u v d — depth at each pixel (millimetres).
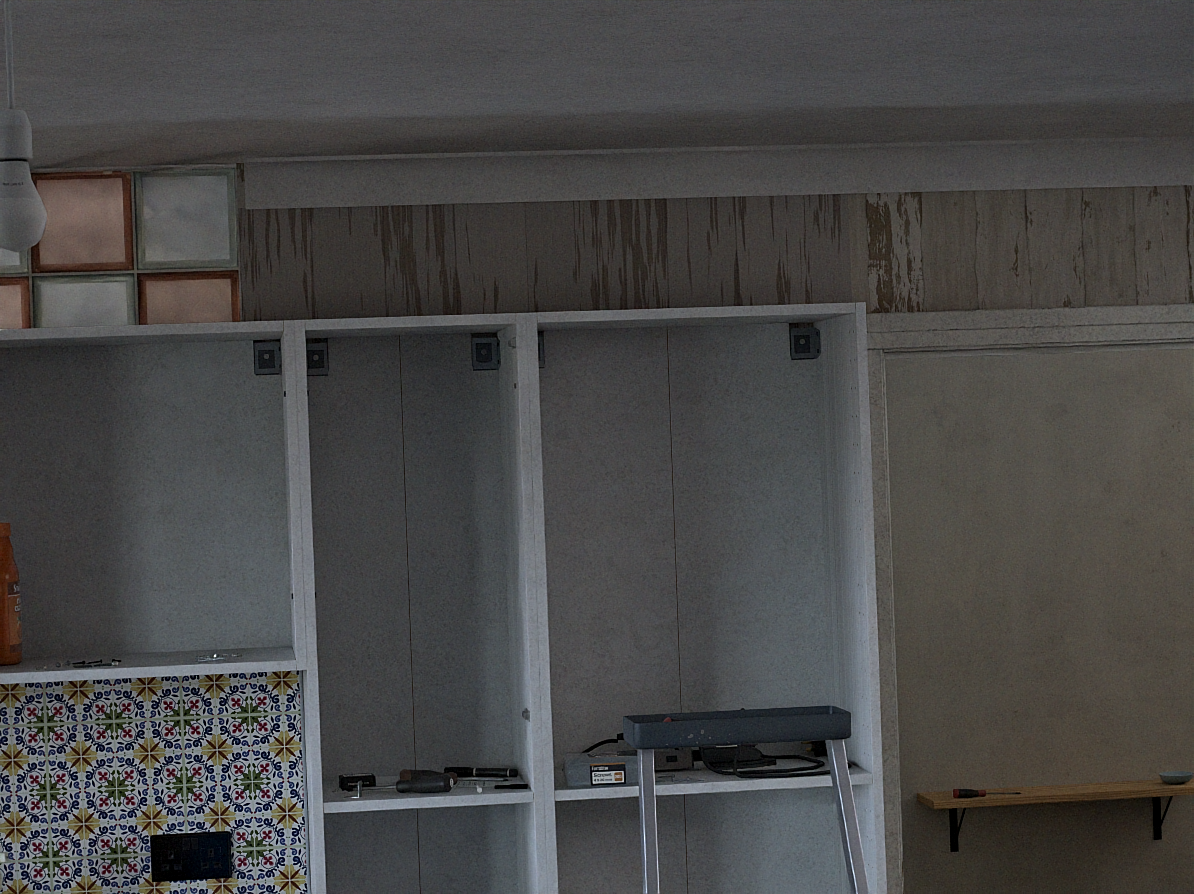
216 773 5131
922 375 6866
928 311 5297
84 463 5084
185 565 5107
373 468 5151
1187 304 5360
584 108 4502
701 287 5255
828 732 4229
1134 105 4743
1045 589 6906
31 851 5088
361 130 4695
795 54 3950
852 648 5040
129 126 4512
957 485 6877
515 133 4828
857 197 5294
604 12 3496
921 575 6865
